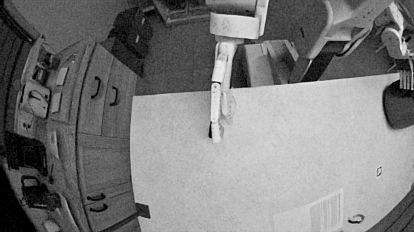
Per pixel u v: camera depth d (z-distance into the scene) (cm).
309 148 44.0
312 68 56.5
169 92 132.9
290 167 42.2
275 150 44.6
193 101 51.5
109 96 63.5
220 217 36.5
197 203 38.5
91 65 50.6
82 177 32.2
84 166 36.2
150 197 38.4
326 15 31.7
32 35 29.9
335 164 40.9
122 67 76.9
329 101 49.7
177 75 139.0
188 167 43.2
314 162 42.1
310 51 44.2
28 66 26.9
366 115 46.4
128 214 50.5
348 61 140.3
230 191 40.1
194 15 156.8
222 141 46.3
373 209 28.8
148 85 109.3
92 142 45.3
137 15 124.2
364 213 29.4
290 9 169.0
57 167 24.9
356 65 138.3
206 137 46.9
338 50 45.4
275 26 157.9
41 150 23.1
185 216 36.3
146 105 51.2
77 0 66.2
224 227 34.9
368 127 44.4
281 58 112.5
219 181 41.5
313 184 39.1
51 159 25.6
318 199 36.6
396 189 28.9
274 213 36.3
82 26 79.8
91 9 87.1
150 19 171.0
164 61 145.4
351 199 34.1
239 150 45.1
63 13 54.2
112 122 63.1
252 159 43.9
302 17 44.7
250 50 102.3
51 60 37.5
